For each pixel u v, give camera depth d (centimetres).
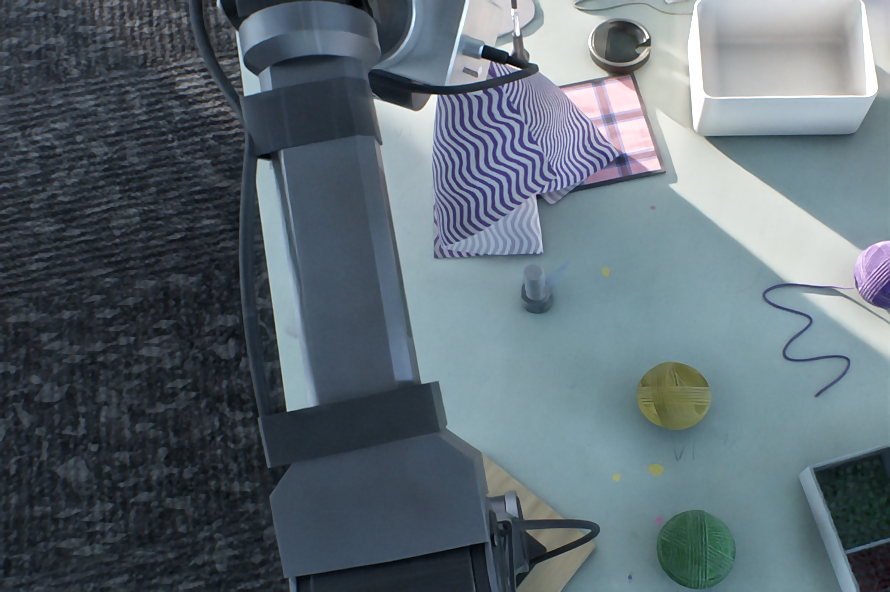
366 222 33.9
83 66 177.8
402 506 33.3
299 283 33.7
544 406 82.1
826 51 96.1
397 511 33.3
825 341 84.4
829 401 82.3
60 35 180.5
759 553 77.3
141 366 155.0
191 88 175.9
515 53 86.1
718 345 84.3
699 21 93.4
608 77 94.9
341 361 33.4
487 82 48.7
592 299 86.0
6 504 146.3
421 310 85.5
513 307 85.6
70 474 148.2
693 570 71.3
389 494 33.2
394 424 33.1
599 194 90.1
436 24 48.4
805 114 88.7
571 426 81.4
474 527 33.6
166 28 181.2
